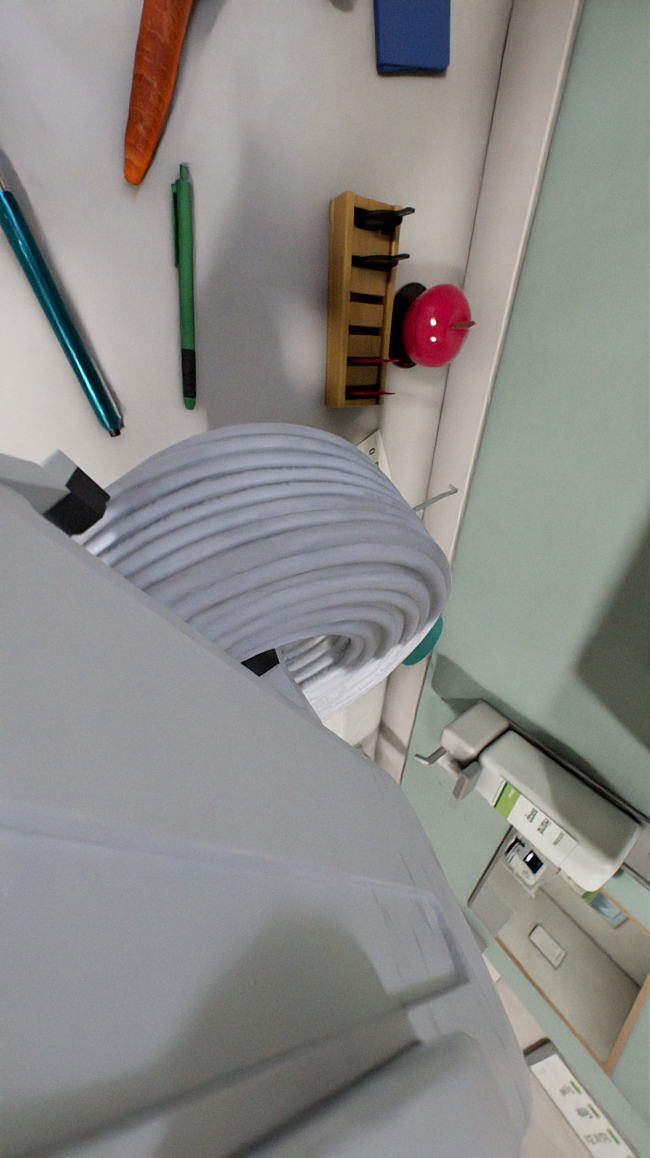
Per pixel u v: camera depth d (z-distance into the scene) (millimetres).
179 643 58
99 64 199
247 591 90
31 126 195
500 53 313
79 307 236
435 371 428
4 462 61
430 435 470
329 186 285
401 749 791
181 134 228
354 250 297
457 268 383
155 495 93
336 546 92
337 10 243
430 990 66
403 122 295
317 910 52
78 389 254
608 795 426
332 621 115
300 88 250
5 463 61
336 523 92
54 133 201
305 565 89
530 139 315
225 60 225
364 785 95
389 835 89
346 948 52
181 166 230
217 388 304
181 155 232
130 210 230
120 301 246
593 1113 608
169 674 51
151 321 260
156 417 288
